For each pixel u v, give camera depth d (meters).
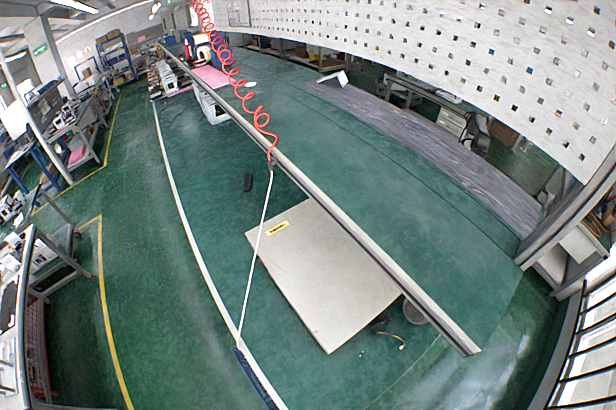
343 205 0.510
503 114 0.308
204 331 1.297
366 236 0.463
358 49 0.514
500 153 2.651
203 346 1.229
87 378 0.893
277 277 0.679
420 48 0.381
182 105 1.741
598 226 0.844
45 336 0.949
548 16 0.148
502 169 2.402
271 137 0.695
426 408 0.936
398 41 0.412
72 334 1.085
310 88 0.967
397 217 0.486
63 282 1.210
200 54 1.428
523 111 0.271
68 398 0.720
